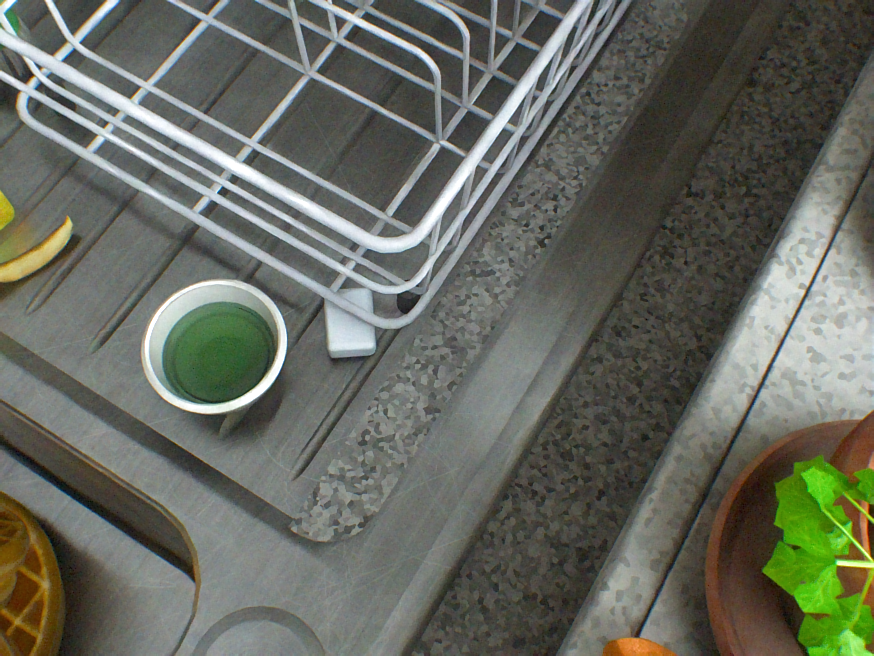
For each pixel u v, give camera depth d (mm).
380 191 550
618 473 481
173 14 599
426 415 492
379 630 446
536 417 488
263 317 491
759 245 536
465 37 484
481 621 451
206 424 491
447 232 451
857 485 196
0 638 525
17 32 554
